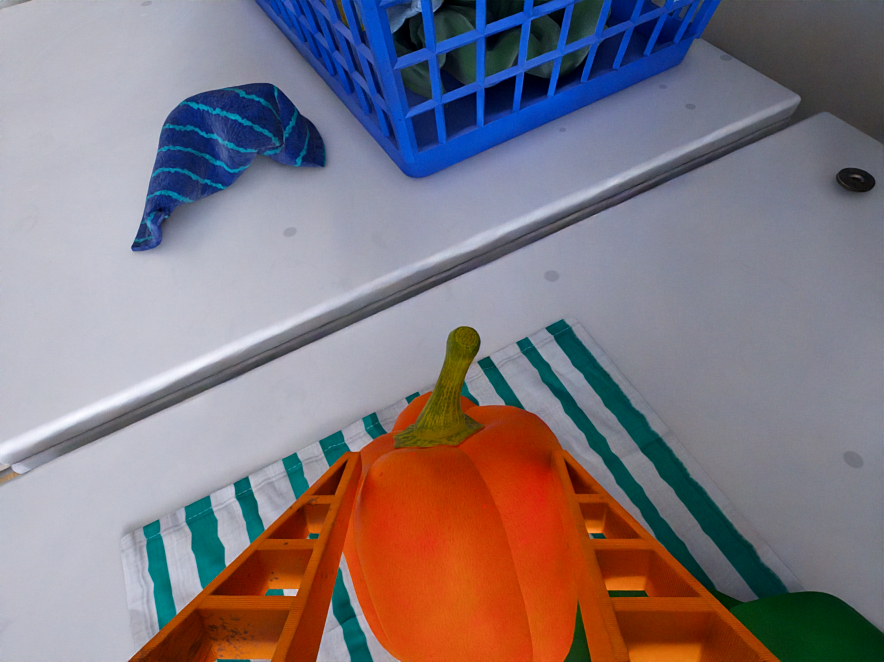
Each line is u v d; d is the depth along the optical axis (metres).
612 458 0.266
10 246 0.388
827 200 0.362
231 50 0.536
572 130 0.425
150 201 0.360
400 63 0.302
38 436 0.300
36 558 0.258
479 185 0.394
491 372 0.300
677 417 0.279
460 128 0.426
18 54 0.561
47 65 0.543
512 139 0.423
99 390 0.311
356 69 0.369
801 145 0.397
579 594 0.105
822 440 0.267
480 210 0.379
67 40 0.572
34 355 0.329
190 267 0.364
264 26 0.562
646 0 0.475
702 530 0.244
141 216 0.398
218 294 0.349
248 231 0.381
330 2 0.322
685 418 0.278
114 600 0.245
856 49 0.467
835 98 0.501
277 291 0.347
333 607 0.236
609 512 0.116
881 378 0.284
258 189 0.408
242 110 0.379
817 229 0.348
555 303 0.327
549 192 0.385
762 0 0.523
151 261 0.370
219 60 0.526
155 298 0.350
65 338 0.336
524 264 0.347
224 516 0.262
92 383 0.315
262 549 0.105
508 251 0.392
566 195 0.382
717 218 0.359
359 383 0.303
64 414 0.304
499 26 0.319
